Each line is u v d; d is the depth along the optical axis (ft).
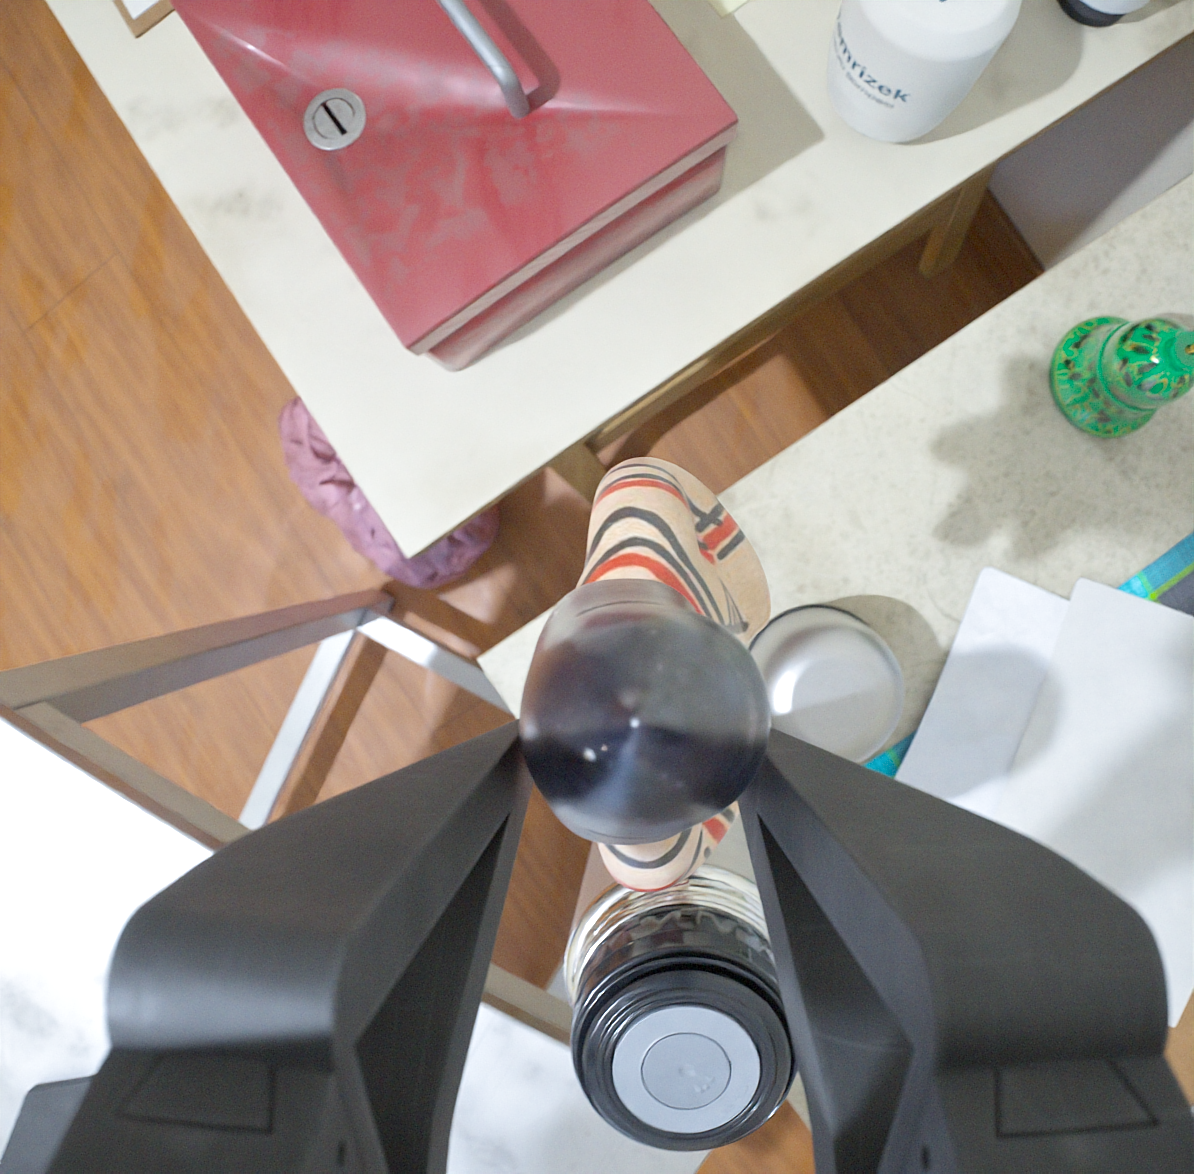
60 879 1.541
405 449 1.560
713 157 1.297
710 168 1.336
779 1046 0.709
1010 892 0.247
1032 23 1.420
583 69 1.217
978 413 1.480
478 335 1.416
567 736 0.333
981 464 1.486
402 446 1.560
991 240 3.735
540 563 4.058
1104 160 2.758
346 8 1.236
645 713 0.304
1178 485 1.459
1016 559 1.492
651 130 1.217
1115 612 1.474
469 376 1.543
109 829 1.524
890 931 0.248
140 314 4.123
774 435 3.938
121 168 4.081
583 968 0.817
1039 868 0.261
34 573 4.260
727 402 3.943
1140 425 1.431
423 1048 0.332
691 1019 0.707
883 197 1.466
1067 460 1.473
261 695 4.206
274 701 4.203
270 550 4.152
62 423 4.193
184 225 4.076
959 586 1.503
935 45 1.074
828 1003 0.341
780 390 3.922
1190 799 1.473
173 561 4.195
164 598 4.211
